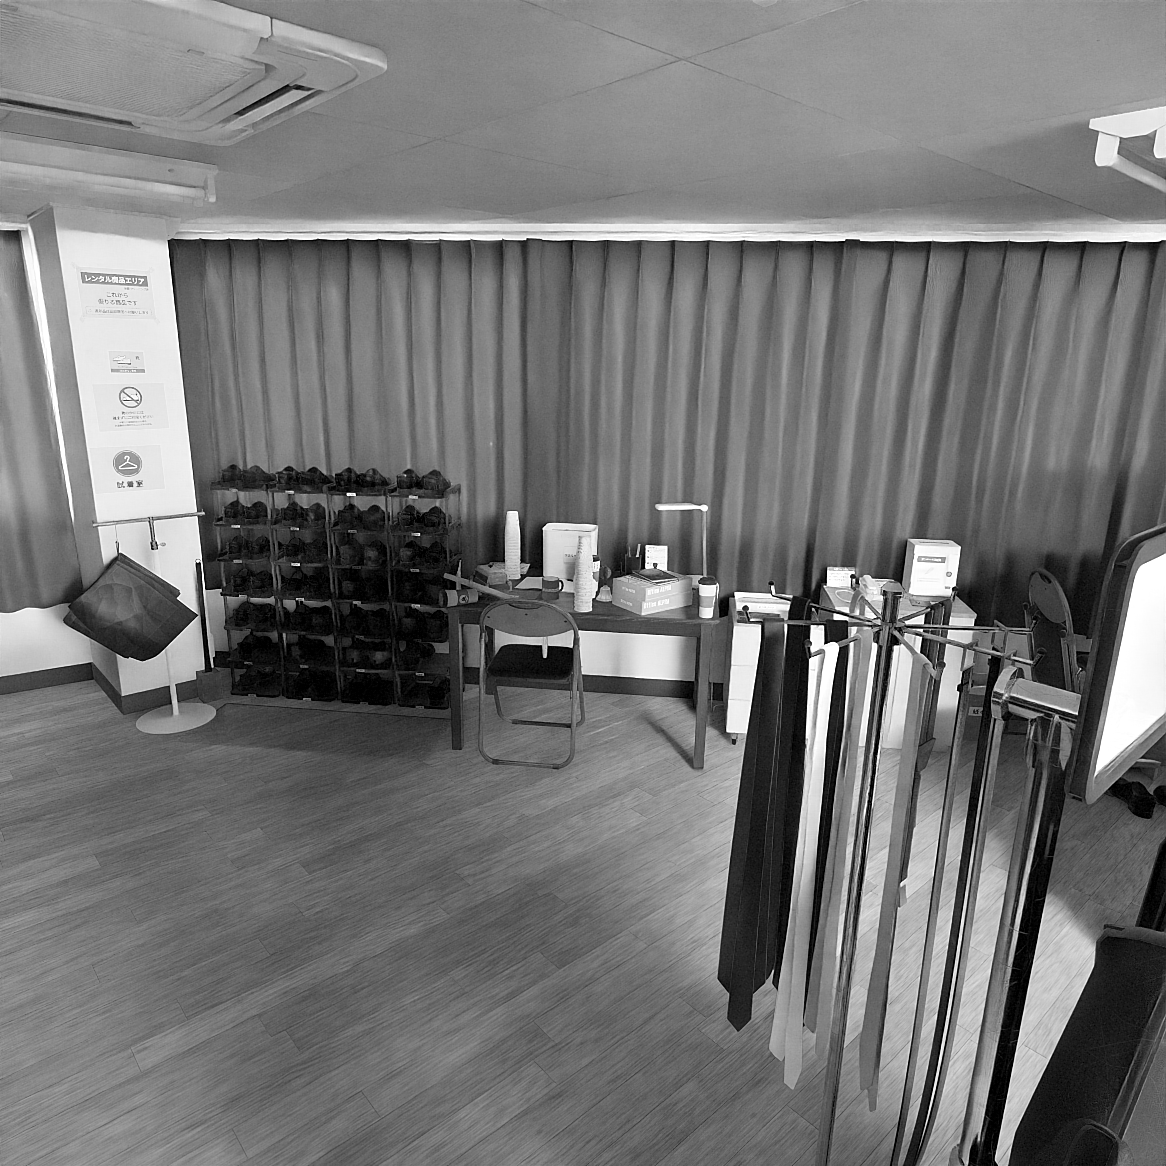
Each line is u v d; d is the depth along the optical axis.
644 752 3.913
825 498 4.062
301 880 2.918
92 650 4.578
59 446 4.242
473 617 3.713
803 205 3.302
